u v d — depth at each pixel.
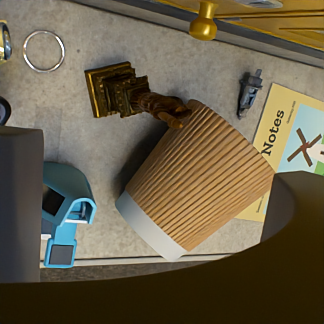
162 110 0.268
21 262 0.093
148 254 0.428
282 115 0.460
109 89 0.336
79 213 0.313
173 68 0.388
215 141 0.327
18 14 0.318
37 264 0.113
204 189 0.330
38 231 0.110
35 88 0.337
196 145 0.333
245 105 0.424
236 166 0.326
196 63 0.397
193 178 0.330
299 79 0.461
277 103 0.452
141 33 0.365
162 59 0.381
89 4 0.335
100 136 0.372
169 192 0.334
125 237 0.411
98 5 0.331
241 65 0.421
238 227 0.475
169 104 0.274
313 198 0.054
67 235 0.314
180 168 0.334
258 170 0.330
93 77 0.344
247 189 0.336
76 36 0.341
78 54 0.345
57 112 0.350
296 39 0.308
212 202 0.333
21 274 0.094
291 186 0.060
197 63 0.398
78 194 0.297
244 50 0.418
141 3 0.272
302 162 0.492
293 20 0.238
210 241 0.462
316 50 0.333
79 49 0.345
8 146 0.077
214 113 0.333
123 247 0.413
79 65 0.348
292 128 0.471
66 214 0.288
